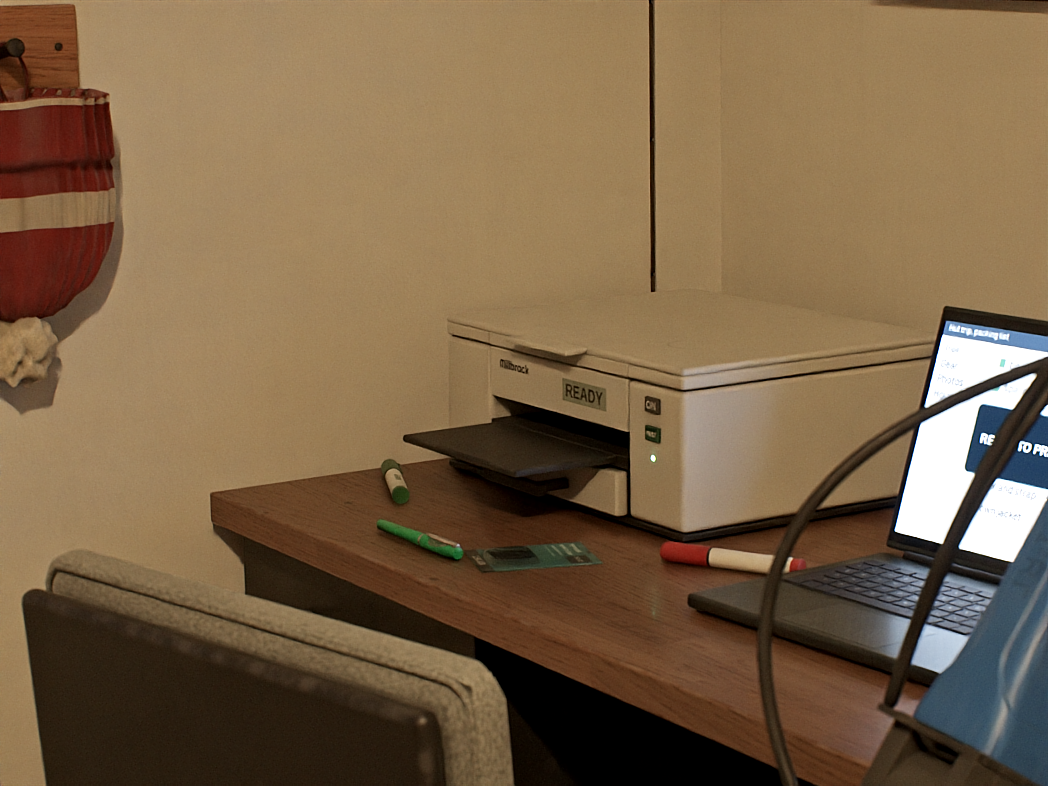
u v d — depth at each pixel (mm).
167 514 2501
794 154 2702
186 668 1501
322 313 2564
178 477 2502
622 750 2246
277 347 2541
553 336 2414
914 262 2555
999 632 1128
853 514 2362
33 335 2314
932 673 1807
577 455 2324
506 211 2669
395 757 1370
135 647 1537
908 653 1138
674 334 2414
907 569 2098
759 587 2047
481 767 1367
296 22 2499
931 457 2138
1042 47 2365
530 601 2070
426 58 2587
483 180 2647
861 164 2609
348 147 2552
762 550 2229
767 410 2280
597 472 2335
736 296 2662
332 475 2573
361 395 2604
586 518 2363
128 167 2423
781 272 2745
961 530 1111
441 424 2663
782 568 1173
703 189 2808
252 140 2492
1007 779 1103
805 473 2316
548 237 2703
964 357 2130
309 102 2520
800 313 2535
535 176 2682
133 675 1546
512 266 2683
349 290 2578
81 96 2274
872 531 2294
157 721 1538
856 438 2344
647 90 2746
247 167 2493
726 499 2269
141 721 1551
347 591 2335
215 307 2497
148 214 2442
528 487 2361
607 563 2192
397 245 2601
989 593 2013
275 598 2470
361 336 2593
